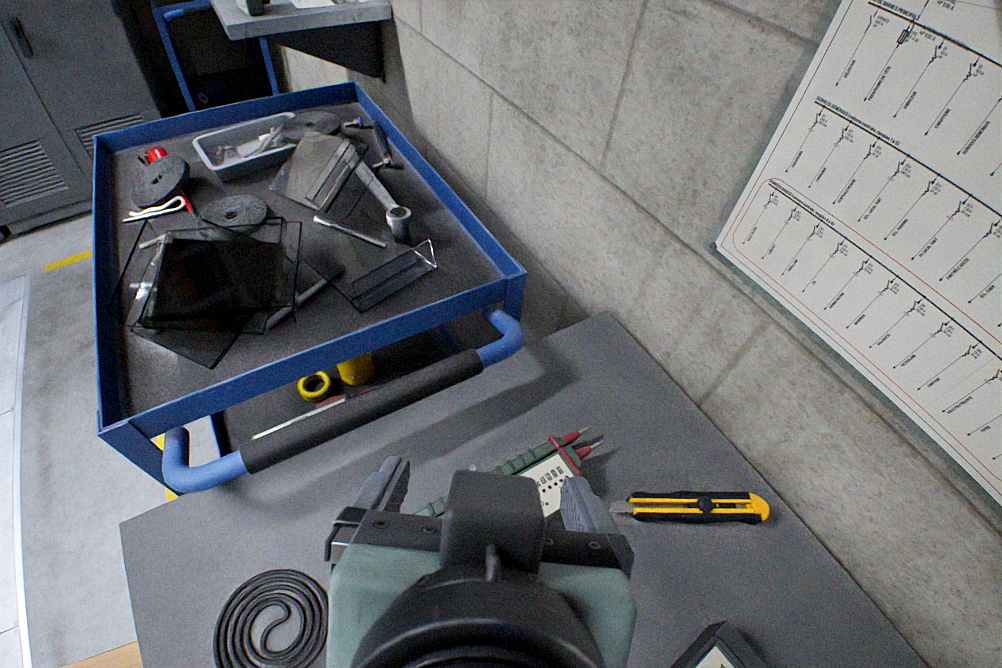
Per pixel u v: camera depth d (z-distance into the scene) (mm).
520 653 83
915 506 339
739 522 436
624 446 477
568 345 555
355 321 507
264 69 2517
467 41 649
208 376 445
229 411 776
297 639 339
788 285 366
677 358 527
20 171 1569
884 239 290
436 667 108
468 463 450
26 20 1259
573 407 501
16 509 1096
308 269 551
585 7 440
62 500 1135
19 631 924
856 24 253
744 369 447
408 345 902
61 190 1704
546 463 428
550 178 607
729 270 420
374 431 461
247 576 366
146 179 604
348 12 785
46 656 908
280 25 743
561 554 128
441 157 886
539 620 85
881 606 396
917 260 277
